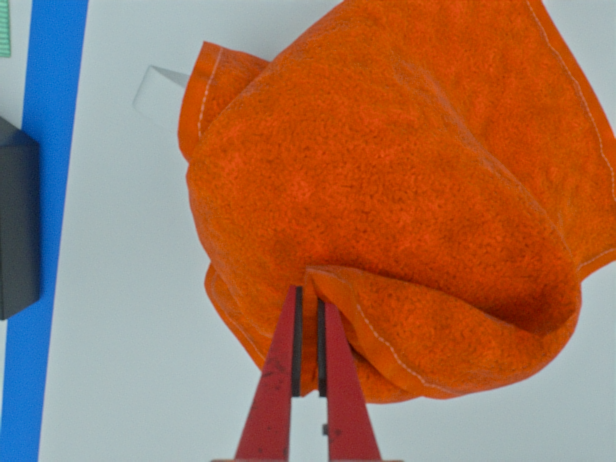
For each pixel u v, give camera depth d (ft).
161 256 0.819
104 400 0.927
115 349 0.887
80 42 0.721
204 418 0.917
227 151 0.458
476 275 0.454
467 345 0.416
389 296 0.416
